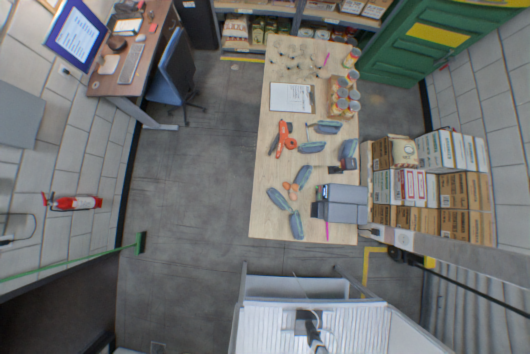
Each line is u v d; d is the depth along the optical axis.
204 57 1.951
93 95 1.081
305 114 0.908
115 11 1.132
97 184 1.317
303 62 0.953
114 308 1.558
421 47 1.328
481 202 1.100
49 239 0.928
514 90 1.075
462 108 1.443
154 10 1.191
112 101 1.232
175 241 1.666
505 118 1.118
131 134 1.679
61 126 0.957
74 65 0.852
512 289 0.989
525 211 0.992
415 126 1.881
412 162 1.306
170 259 1.642
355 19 1.373
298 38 0.978
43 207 0.888
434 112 1.757
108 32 1.001
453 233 1.196
